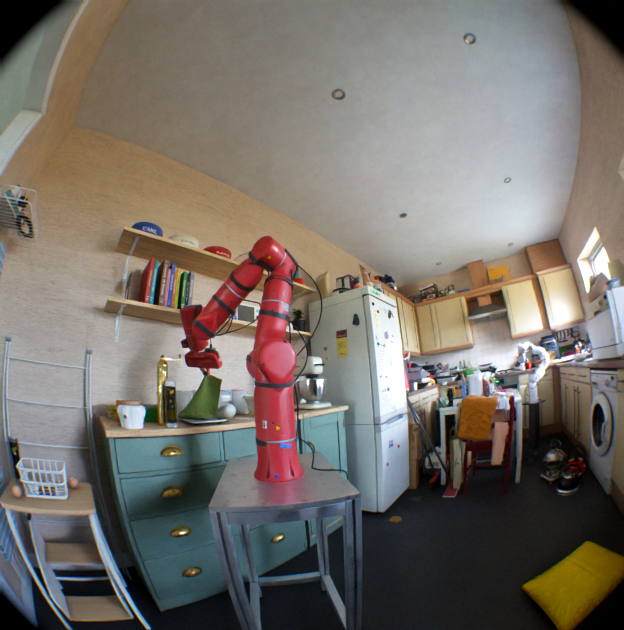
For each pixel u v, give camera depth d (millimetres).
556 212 1958
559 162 1252
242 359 1709
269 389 727
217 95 1040
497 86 832
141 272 1246
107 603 305
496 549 770
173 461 815
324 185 1987
